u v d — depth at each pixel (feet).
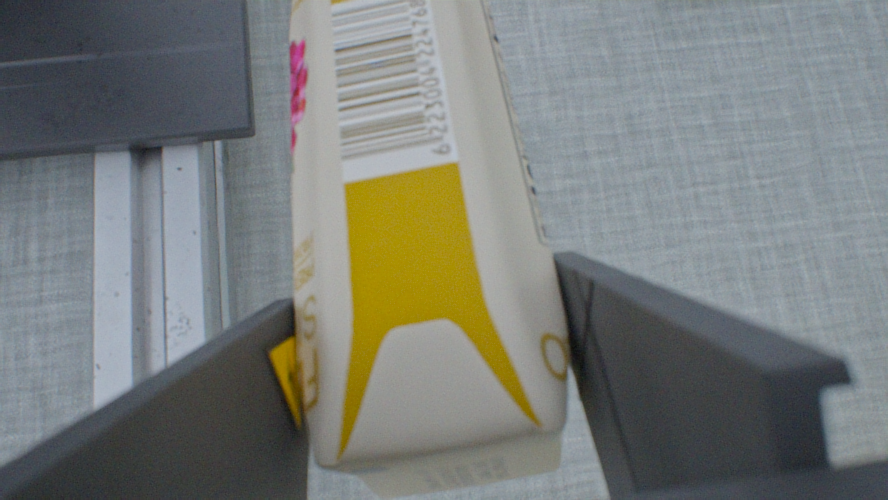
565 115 0.705
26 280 0.630
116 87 0.557
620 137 0.702
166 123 0.551
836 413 0.639
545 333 0.281
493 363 0.267
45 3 0.573
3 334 0.616
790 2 0.756
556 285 0.303
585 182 0.686
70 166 0.661
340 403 0.270
